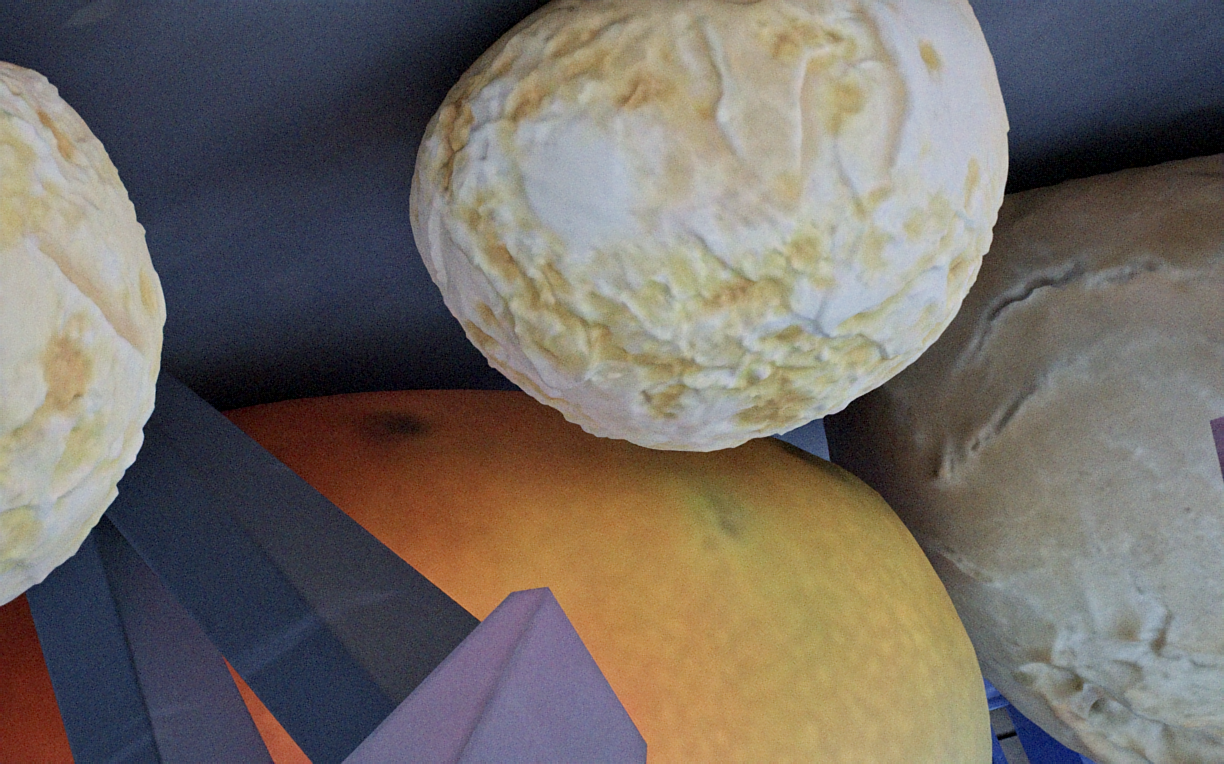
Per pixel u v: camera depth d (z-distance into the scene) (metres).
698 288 0.252
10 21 0.231
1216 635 0.362
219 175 0.277
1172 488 0.355
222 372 0.331
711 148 0.249
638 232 0.250
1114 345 0.354
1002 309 0.359
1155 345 0.354
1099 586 0.364
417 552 0.300
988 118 0.262
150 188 0.273
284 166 0.281
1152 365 0.353
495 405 0.331
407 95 0.276
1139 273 0.355
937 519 0.370
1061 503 0.359
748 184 0.249
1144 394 0.353
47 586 0.253
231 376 0.333
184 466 0.242
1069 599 0.367
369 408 0.324
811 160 0.250
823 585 0.323
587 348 0.258
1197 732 0.379
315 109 0.271
